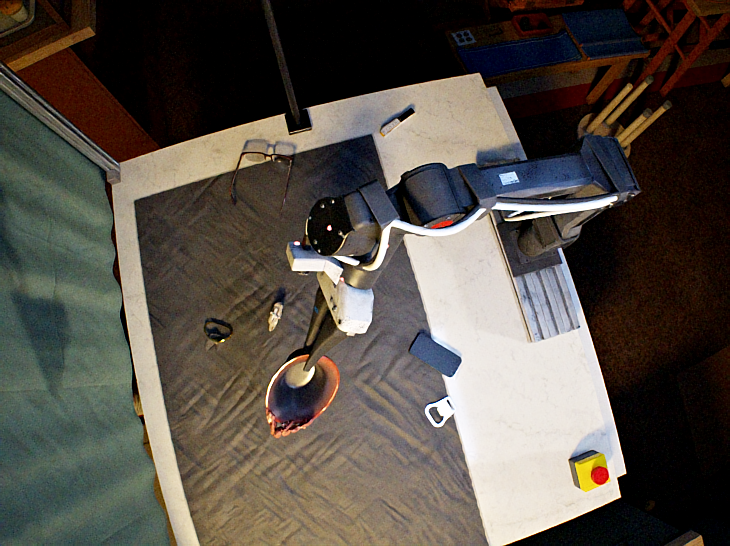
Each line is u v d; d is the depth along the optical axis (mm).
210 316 892
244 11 2126
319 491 822
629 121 2000
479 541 798
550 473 828
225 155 969
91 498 592
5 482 436
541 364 875
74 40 1058
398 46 2070
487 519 810
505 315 896
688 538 812
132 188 953
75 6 1057
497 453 838
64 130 739
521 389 865
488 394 863
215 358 875
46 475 519
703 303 1805
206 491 818
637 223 1884
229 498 816
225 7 2135
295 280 909
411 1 2140
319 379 590
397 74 2033
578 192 457
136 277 910
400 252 922
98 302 805
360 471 830
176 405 854
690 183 1934
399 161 966
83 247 795
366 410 855
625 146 1910
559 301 862
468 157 970
